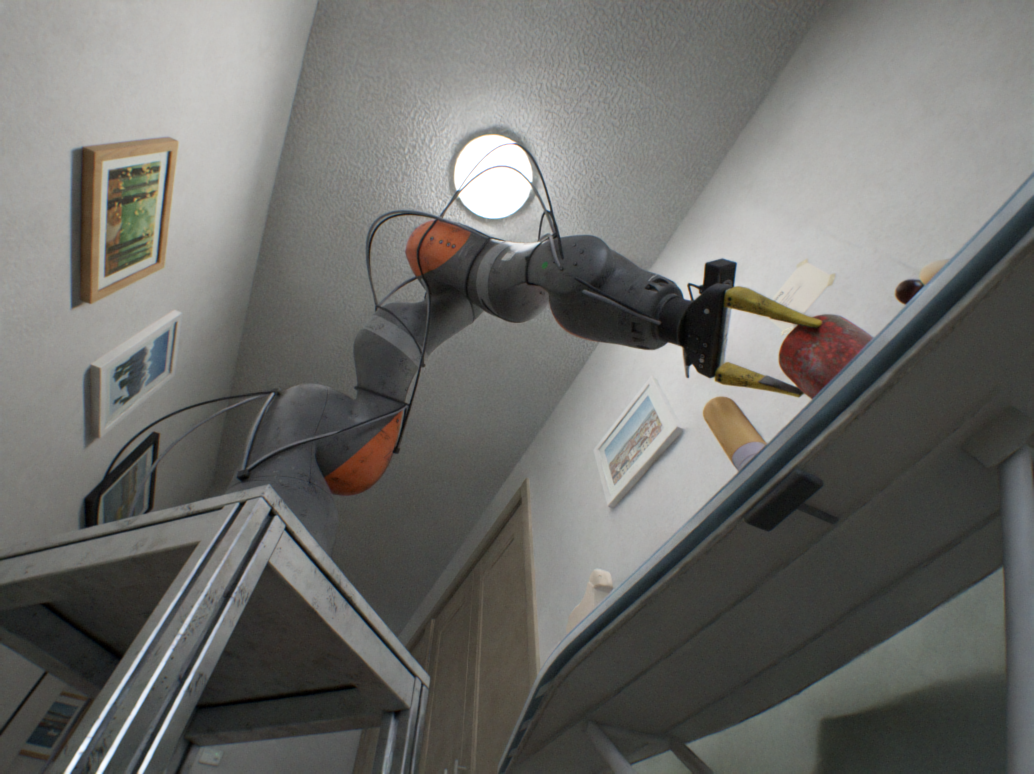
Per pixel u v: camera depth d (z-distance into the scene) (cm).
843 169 100.8
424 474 233.2
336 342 191.5
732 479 42.4
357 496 241.1
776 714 69.1
